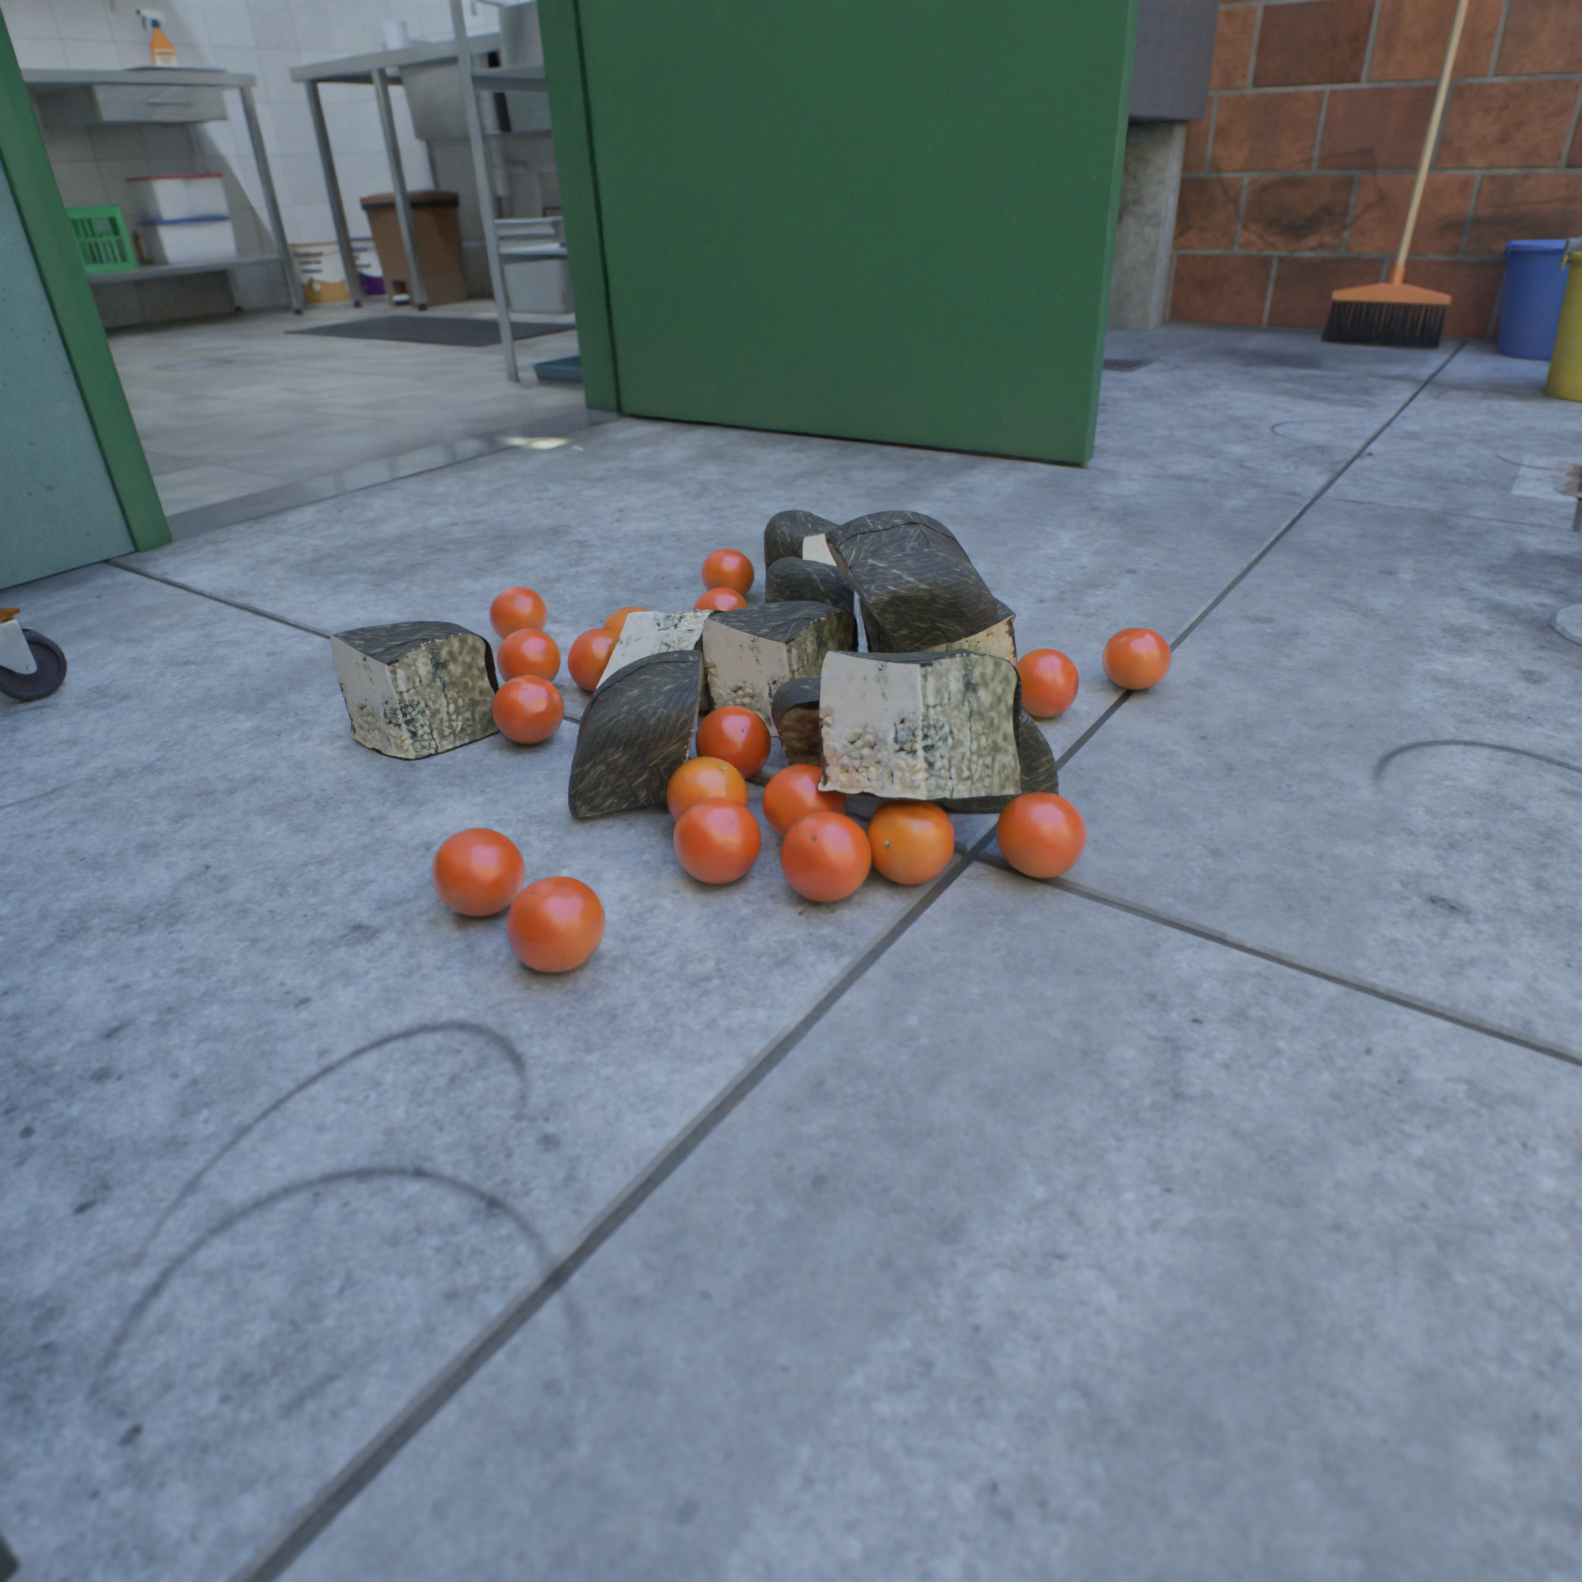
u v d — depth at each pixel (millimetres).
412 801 845
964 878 730
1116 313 3056
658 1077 577
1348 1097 548
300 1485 398
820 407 1904
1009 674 717
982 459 1765
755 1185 514
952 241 1640
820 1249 482
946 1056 585
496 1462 404
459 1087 575
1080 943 665
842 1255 479
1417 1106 541
